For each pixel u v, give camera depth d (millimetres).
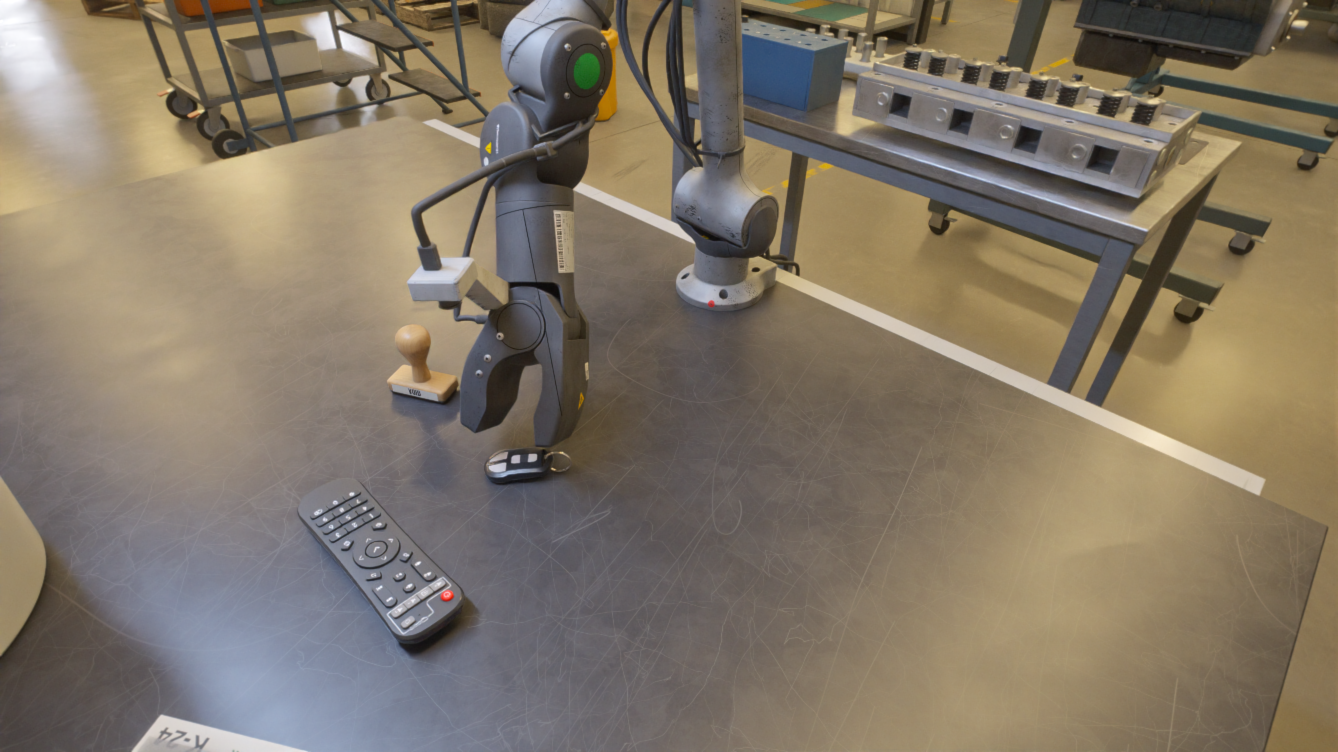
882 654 509
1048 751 458
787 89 1402
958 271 2666
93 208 1030
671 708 475
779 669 498
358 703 473
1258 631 531
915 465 659
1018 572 567
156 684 480
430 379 713
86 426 674
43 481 619
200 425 679
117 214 1017
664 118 766
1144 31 2343
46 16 5403
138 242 955
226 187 1096
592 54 563
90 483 618
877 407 722
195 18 3268
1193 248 2855
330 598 535
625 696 481
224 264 915
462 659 499
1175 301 2533
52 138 3492
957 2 6603
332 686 481
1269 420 2035
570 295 612
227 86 3539
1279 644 522
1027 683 494
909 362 783
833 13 5259
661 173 3325
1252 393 2130
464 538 581
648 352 787
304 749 449
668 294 882
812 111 1400
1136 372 2199
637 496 621
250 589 539
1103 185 1087
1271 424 2021
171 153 3379
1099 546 590
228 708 468
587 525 595
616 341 802
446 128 1327
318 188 1101
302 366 753
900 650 512
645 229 1018
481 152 602
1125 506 625
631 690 484
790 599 543
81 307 831
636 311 851
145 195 1068
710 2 660
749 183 792
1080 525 607
